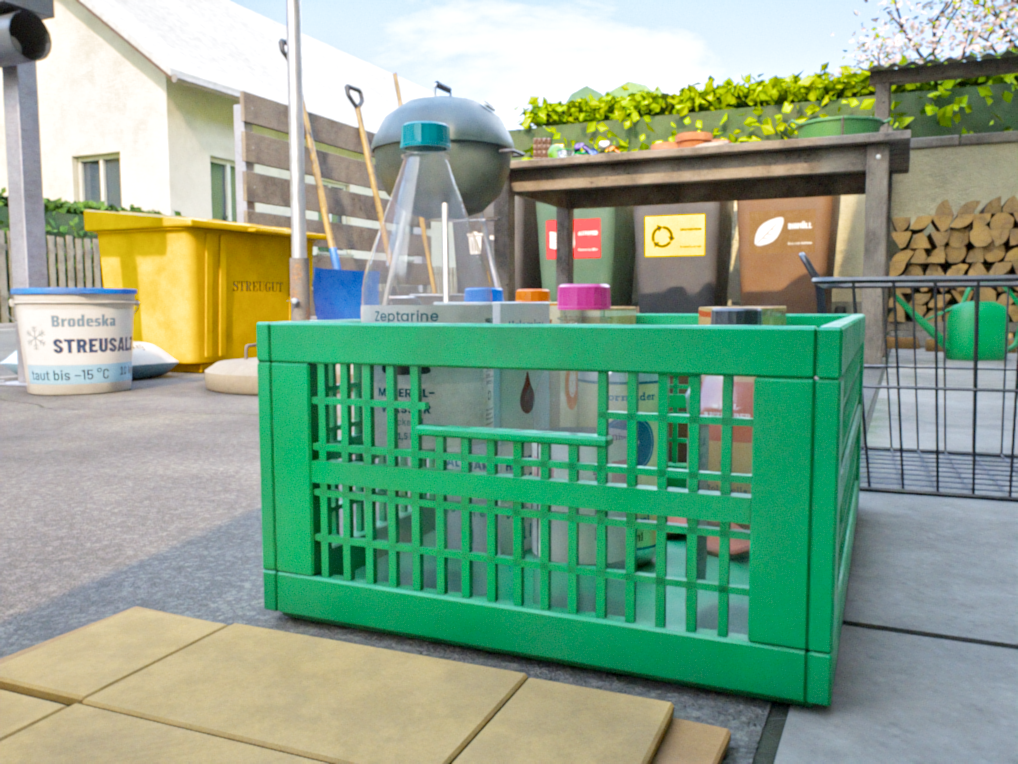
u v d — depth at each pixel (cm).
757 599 45.1
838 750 41.1
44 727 40.2
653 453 65.8
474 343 50.4
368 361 53.4
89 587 65.3
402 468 53.2
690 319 93.9
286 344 55.8
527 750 38.1
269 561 57.8
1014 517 85.5
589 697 43.2
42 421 158.2
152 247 264.0
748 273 418.4
